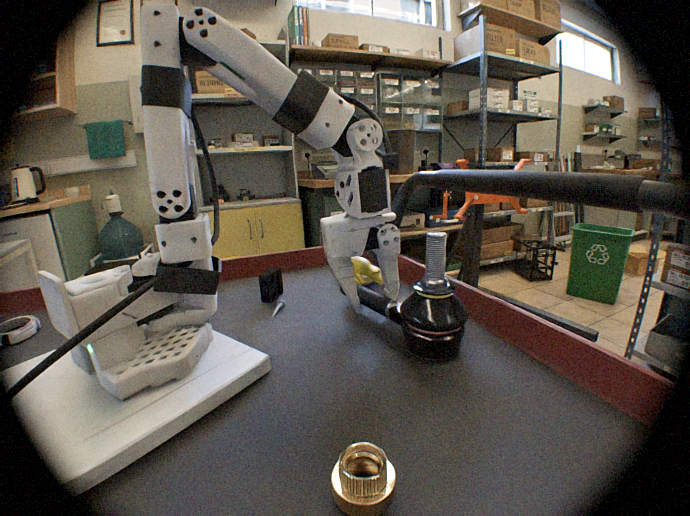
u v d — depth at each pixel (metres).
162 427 0.169
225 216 1.893
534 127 3.100
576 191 0.236
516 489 0.135
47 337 0.295
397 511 0.132
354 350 0.264
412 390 0.213
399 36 2.364
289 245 2.083
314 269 0.480
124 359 0.204
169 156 0.193
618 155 3.489
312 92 0.221
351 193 0.257
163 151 0.191
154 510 0.131
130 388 0.189
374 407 0.199
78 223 1.660
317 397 0.211
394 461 0.159
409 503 0.135
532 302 2.107
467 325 0.294
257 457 0.165
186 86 0.214
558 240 2.825
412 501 0.136
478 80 2.721
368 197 0.249
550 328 0.225
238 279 0.452
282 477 0.152
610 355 0.183
